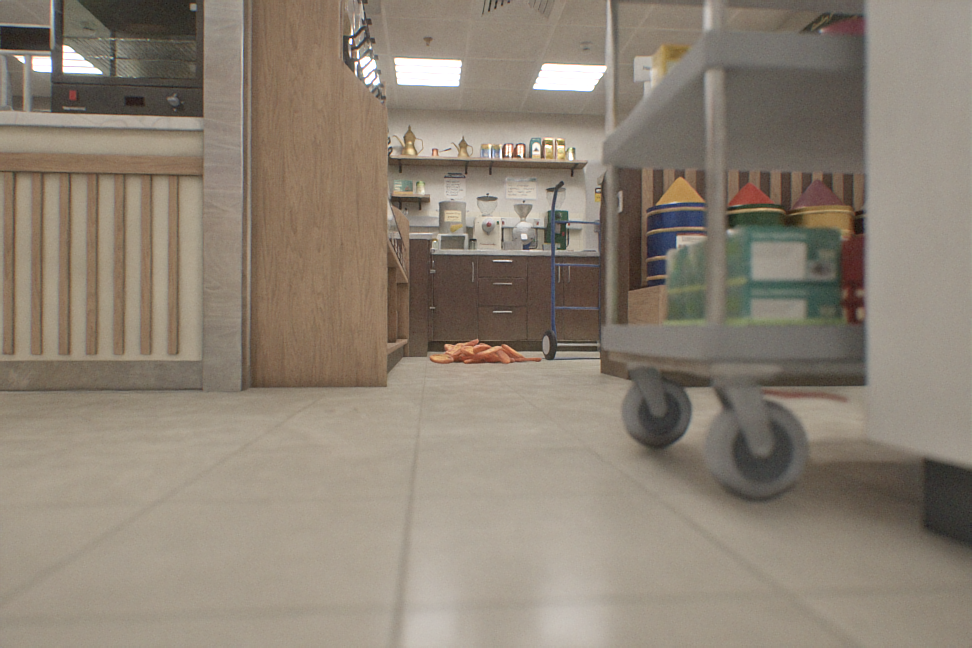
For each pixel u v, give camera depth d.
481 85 5.485
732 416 0.731
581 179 6.197
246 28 2.056
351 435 1.195
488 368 3.214
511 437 1.177
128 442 1.118
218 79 2.010
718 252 0.695
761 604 0.465
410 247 4.498
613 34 1.102
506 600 0.471
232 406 1.634
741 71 0.704
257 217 2.147
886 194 0.609
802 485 0.820
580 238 6.183
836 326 0.700
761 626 0.431
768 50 0.695
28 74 2.250
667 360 0.831
